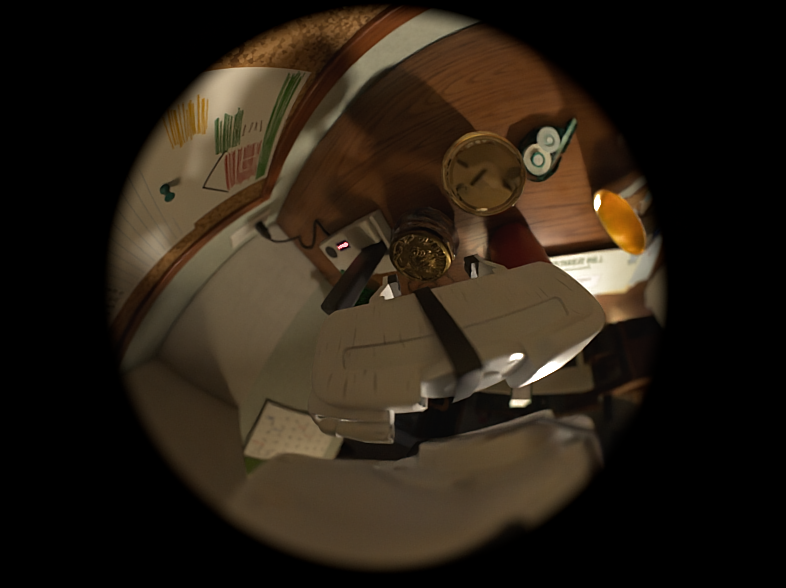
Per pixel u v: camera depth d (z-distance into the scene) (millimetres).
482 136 72
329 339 96
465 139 80
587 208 79
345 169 194
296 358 400
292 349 396
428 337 78
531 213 137
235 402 205
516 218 154
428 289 102
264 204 223
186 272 119
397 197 208
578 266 128
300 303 404
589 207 76
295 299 393
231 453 83
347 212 261
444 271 177
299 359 407
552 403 1467
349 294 184
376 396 59
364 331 93
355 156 173
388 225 246
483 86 55
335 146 166
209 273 203
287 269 382
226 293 246
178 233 62
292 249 398
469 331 72
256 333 294
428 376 56
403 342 81
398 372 66
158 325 81
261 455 205
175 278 97
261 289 319
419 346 76
